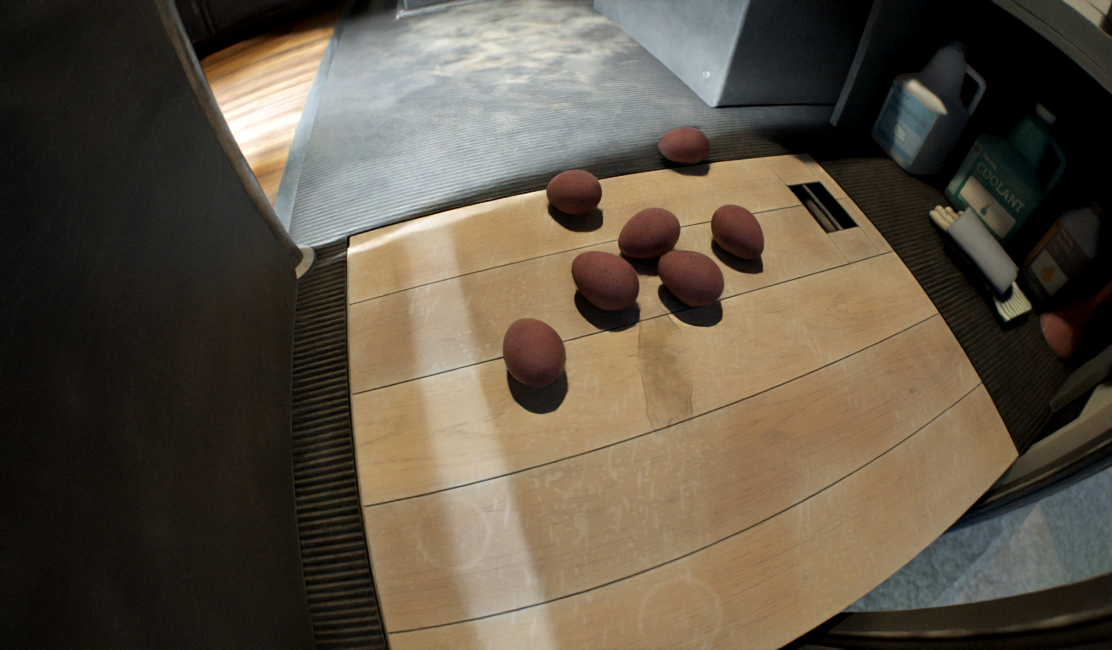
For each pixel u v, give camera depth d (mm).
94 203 165
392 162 656
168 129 250
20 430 91
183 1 959
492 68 845
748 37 629
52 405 117
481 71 838
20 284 103
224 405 293
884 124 689
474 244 548
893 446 389
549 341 403
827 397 426
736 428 411
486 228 564
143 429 188
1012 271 456
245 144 736
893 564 317
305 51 1031
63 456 116
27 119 98
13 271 98
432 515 366
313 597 313
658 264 482
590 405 428
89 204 161
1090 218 349
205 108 312
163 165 245
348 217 585
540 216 576
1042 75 391
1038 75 400
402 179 629
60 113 124
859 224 583
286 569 299
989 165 513
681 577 334
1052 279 452
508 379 444
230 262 348
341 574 328
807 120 755
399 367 451
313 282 518
